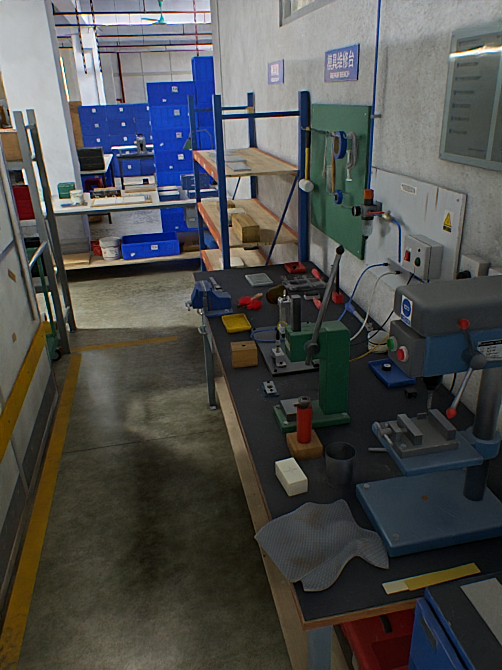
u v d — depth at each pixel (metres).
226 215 2.941
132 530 2.355
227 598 2.021
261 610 1.969
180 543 2.276
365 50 2.060
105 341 4.184
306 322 2.230
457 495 1.233
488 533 1.147
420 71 1.684
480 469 1.176
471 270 1.474
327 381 1.527
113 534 2.338
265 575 2.110
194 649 1.842
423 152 1.722
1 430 2.204
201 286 2.363
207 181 5.934
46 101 5.623
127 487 2.614
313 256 3.044
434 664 0.901
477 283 1.026
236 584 2.077
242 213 3.653
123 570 2.159
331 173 2.414
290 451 1.453
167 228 7.340
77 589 2.085
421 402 1.662
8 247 2.686
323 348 1.479
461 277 1.483
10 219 2.769
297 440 1.443
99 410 3.266
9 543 2.191
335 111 2.401
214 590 2.056
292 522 1.206
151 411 3.233
